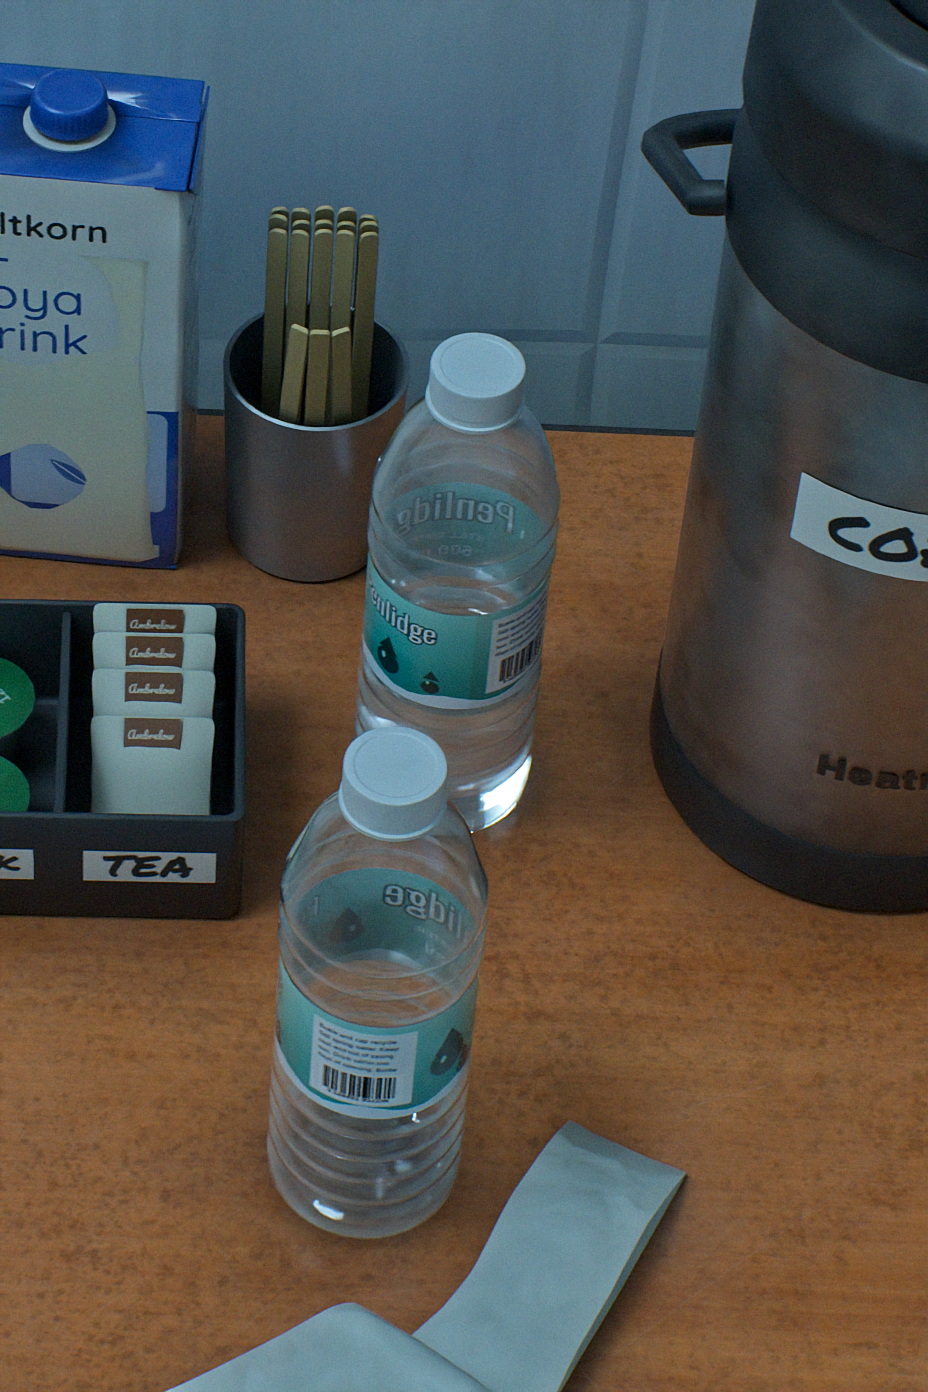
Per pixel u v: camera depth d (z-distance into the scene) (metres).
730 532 1.343
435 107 1.597
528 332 1.680
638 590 1.528
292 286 1.471
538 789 1.460
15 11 1.575
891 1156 1.350
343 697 1.490
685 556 1.392
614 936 1.414
